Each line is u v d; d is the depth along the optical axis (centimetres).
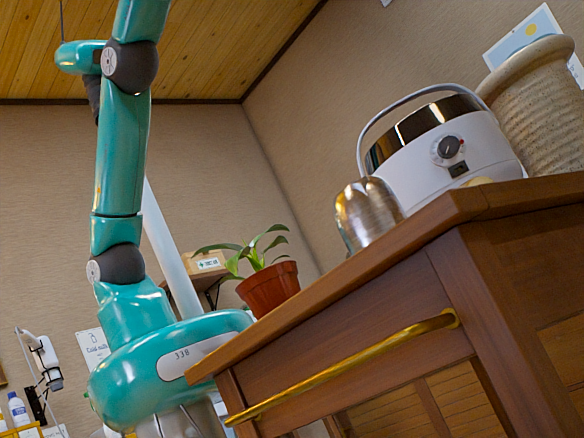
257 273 96.0
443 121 81.9
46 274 268.4
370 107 303.2
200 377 100.4
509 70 98.8
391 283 73.2
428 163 82.3
